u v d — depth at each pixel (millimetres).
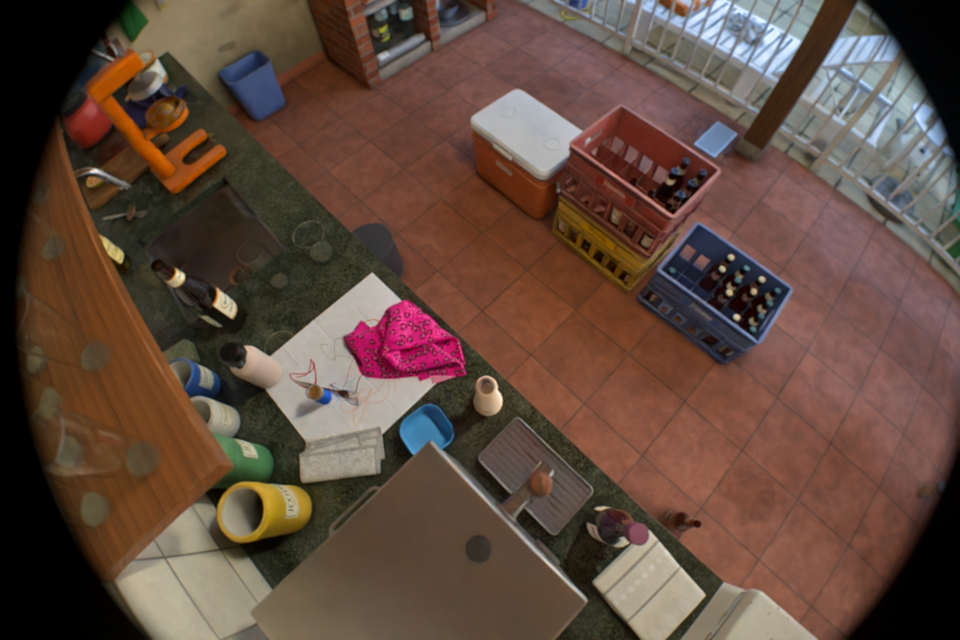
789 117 2573
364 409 924
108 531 406
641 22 2651
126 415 464
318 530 822
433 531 538
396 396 935
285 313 1021
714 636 781
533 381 1862
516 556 525
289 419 914
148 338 519
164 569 514
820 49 1702
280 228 1126
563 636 743
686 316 1972
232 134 1283
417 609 499
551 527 806
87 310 523
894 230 2209
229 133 1285
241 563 692
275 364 927
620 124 1782
